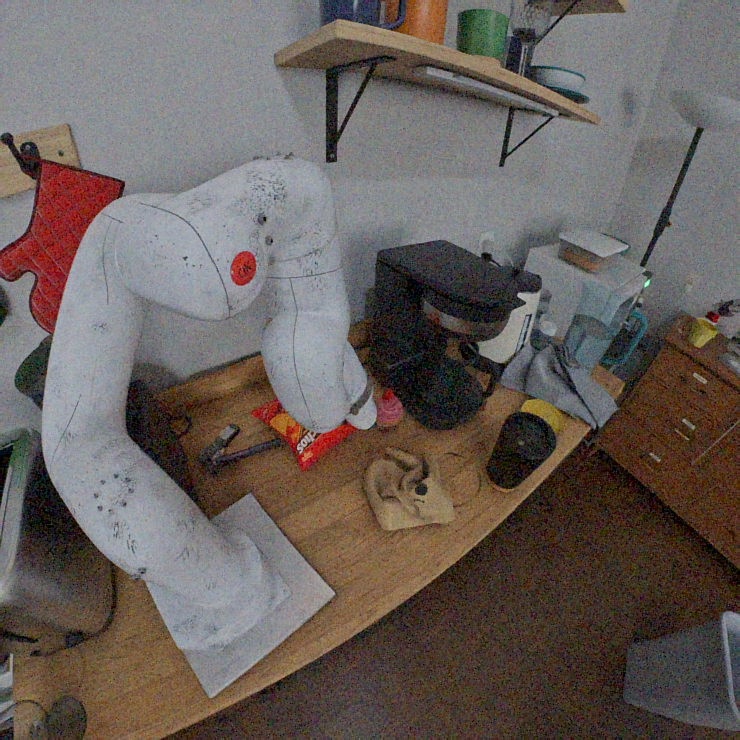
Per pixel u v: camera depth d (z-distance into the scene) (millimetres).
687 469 1049
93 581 288
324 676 824
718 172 878
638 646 767
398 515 444
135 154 337
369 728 699
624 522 1238
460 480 512
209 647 290
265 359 283
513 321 642
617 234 1392
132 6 226
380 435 582
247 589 296
